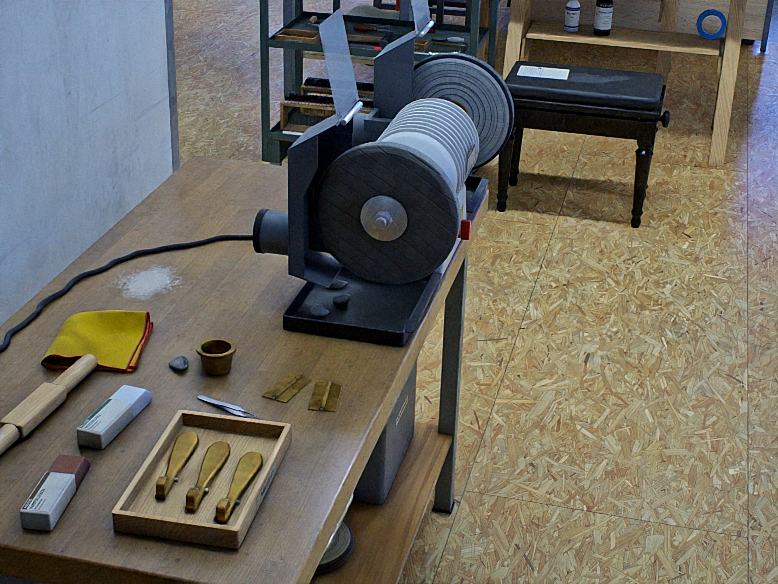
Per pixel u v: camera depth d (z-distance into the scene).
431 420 3.437
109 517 1.692
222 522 1.673
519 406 3.514
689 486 3.194
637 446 3.350
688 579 2.868
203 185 2.753
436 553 2.927
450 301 2.825
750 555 2.952
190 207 2.642
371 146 2.104
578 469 3.247
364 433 1.892
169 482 1.735
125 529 1.660
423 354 3.762
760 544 2.990
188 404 1.951
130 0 2.725
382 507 2.711
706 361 3.771
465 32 4.901
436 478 2.821
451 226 2.124
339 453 1.842
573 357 3.770
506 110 2.605
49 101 2.437
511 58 5.374
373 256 2.183
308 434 1.885
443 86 2.616
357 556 2.561
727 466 3.278
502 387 3.603
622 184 5.035
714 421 3.472
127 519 1.652
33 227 2.442
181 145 5.295
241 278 2.349
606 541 2.984
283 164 5.130
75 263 2.387
